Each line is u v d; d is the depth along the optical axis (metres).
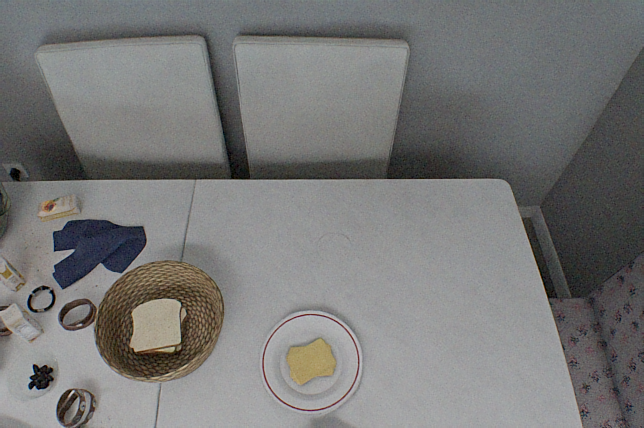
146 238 1.052
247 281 1.003
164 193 1.134
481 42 1.307
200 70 1.222
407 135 1.621
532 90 1.465
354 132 1.388
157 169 1.476
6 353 0.878
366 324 0.956
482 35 1.287
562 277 1.827
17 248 1.023
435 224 1.114
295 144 1.420
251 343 0.923
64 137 1.557
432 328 0.958
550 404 0.872
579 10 1.211
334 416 0.849
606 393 1.172
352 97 1.294
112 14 1.178
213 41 1.273
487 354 0.930
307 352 0.900
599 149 1.579
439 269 1.041
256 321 0.950
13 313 0.827
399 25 1.254
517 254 1.074
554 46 1.319
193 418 0.835
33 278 0.981
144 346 0.863
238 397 0.861
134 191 1.134
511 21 1.248
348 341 0.914
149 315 0.899
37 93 1.381
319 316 0.941
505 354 0.931
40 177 1.730
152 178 1.507
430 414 0.857
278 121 1.351
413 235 1.092
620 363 1.169
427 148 1.683
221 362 0.898
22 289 0.964
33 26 1.182
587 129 1.624
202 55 1.194
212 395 0.861
